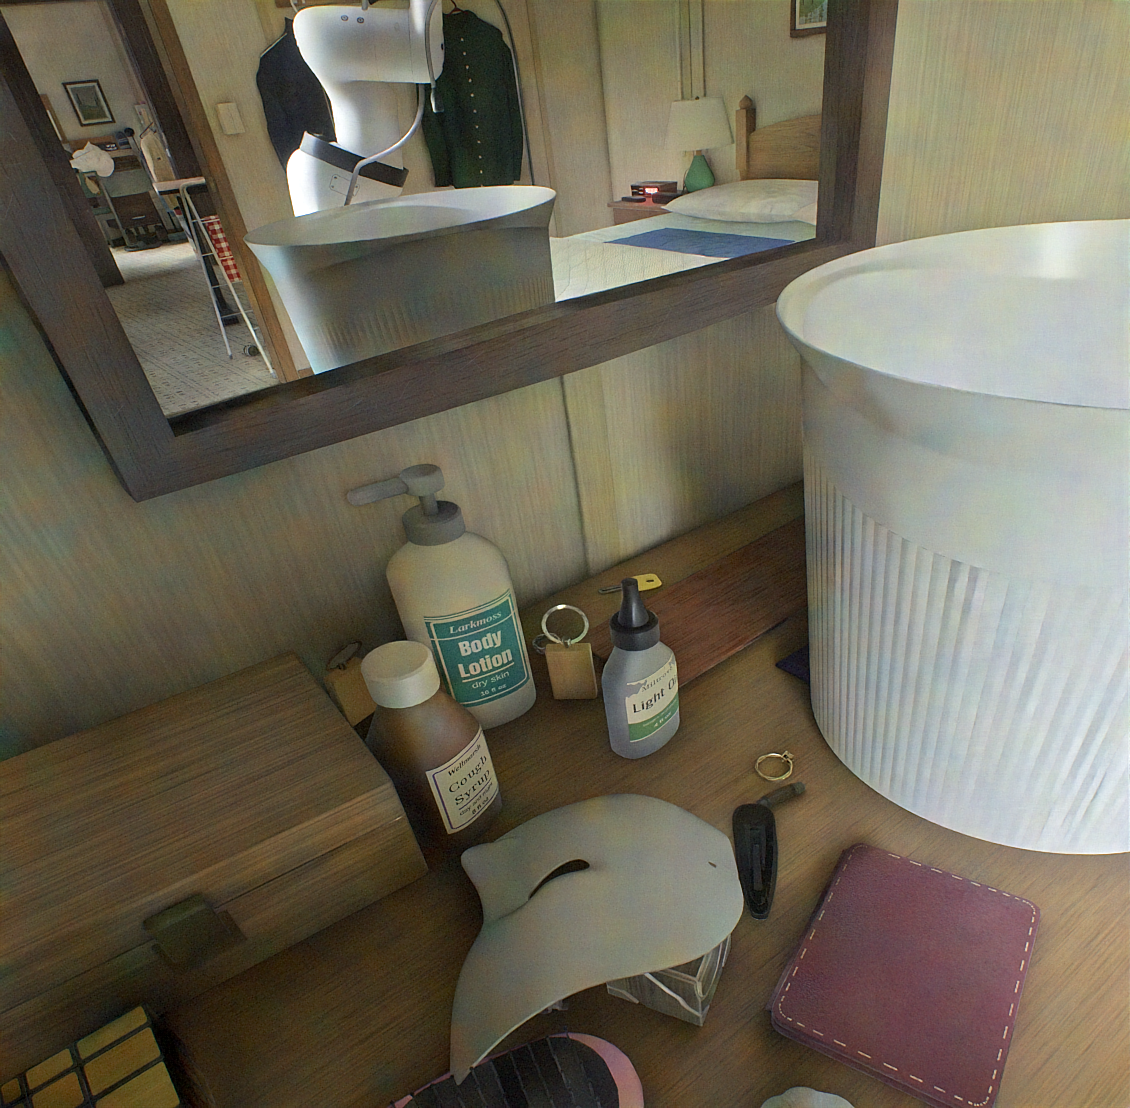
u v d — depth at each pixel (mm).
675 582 694
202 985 412
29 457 437
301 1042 389
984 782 414
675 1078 359
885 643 402
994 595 339
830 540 409
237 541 525
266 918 413
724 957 397
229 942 406
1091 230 465
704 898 377
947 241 474
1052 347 498
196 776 431
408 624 515
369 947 429
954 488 320
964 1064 339
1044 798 405
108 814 414
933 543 343
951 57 706
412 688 414
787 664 584
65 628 487
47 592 472
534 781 517
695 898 376
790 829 465
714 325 684
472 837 477
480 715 550
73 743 464
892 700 421
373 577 598
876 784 476
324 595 581
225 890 390
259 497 521
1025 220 881
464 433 588
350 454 544
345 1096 366
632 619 471
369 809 415
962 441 303
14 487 439
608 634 627
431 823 460
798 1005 367
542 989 339
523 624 664
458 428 584
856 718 460
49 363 423
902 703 417
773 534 728
